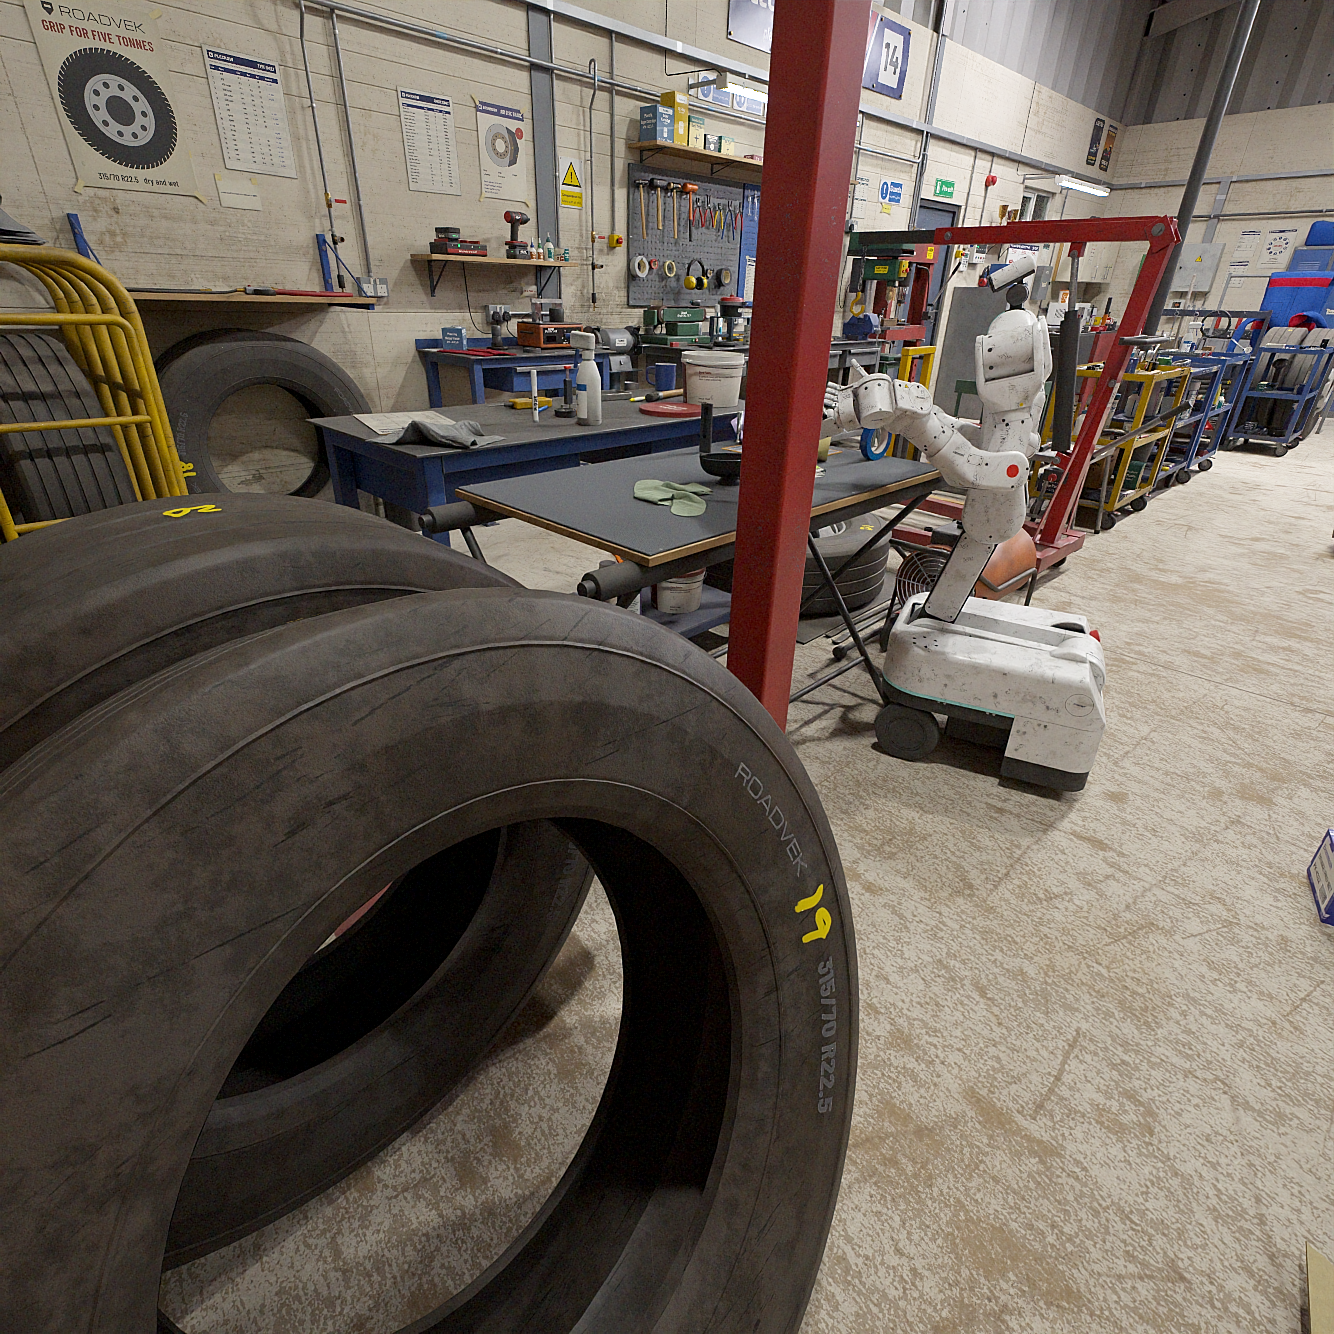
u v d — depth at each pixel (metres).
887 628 2.885
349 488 2.155
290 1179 1.065
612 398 2.610
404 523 4.189
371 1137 1.157
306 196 3.587
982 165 7.799
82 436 2.501
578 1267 1.008
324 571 0.823
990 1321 1.050
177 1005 0.490
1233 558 4.152
